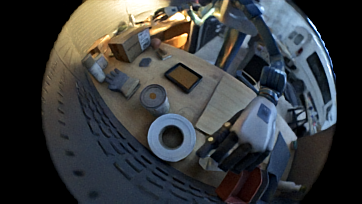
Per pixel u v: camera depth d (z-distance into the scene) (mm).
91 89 253
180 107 368
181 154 253
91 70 260
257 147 118
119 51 357
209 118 347
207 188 213
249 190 158
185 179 219
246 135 133
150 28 630
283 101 1759
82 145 53
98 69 303
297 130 1333
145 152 242
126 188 62
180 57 481
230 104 380
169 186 135
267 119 141
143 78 404
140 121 328
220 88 406
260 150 115
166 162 282
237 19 448
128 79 356
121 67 424
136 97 364
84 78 230
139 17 690
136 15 629
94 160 57
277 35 2621
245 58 1299
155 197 142
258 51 903
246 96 409
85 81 225
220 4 402
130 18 537
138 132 311
